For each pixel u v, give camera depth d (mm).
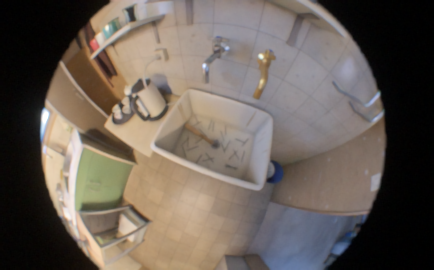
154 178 1095
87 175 377
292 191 734
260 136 528
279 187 977
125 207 756
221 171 555
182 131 631
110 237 424
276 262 543
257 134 596
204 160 570
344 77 98
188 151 593
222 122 675
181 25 205
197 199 1034
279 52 210
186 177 1128
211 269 587
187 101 544
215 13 150
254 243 785
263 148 432
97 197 457
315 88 237
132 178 1062
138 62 406
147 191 1021
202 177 1136
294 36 127
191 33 238
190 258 675
